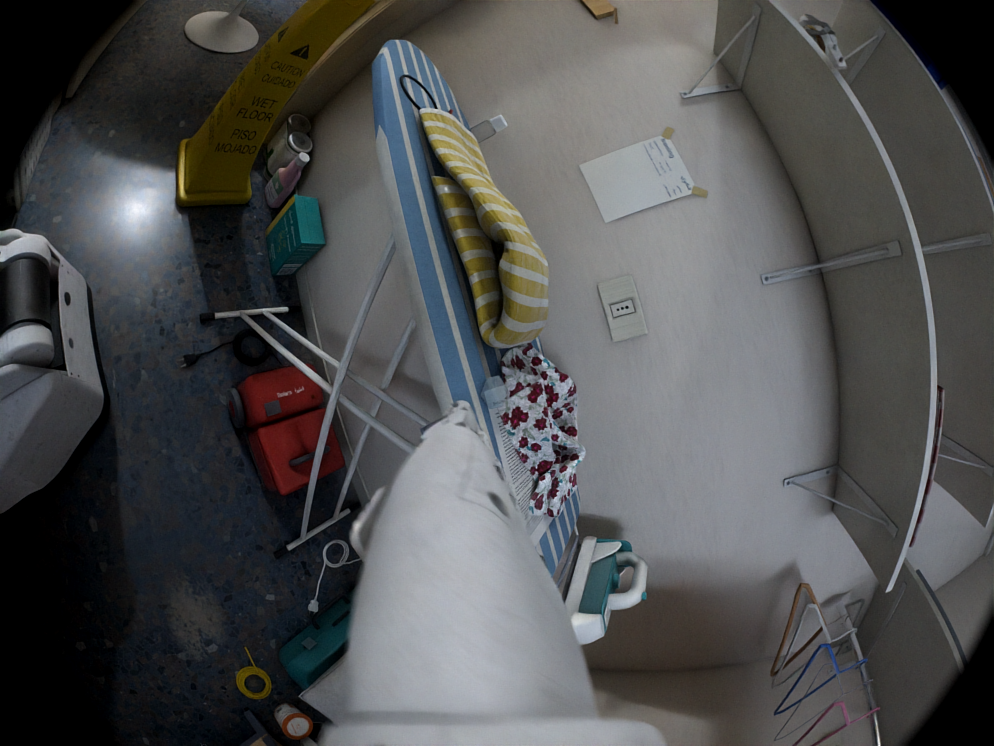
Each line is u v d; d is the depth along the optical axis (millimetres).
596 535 728
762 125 364
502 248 456
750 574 567
